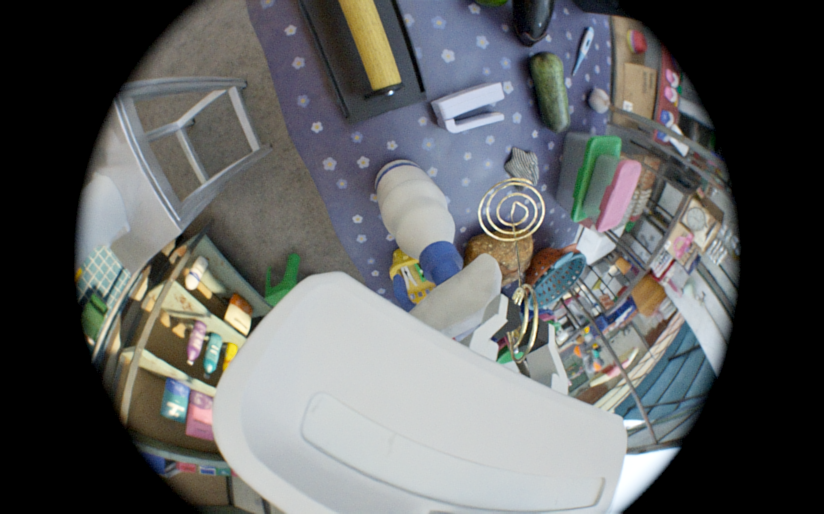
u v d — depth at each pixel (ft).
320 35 0.454
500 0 0.348
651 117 1.766
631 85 1.802
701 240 1.510
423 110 0.792
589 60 0.591
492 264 0.457
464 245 1.427
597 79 0.677
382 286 1.516
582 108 0.836
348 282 0.241
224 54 1.283
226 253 3.516
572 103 0.814
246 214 3.153
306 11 0.356
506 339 1.539
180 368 1.915
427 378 0.189
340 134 0.788
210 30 0.864
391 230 0.758
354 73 0.602
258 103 2.049
